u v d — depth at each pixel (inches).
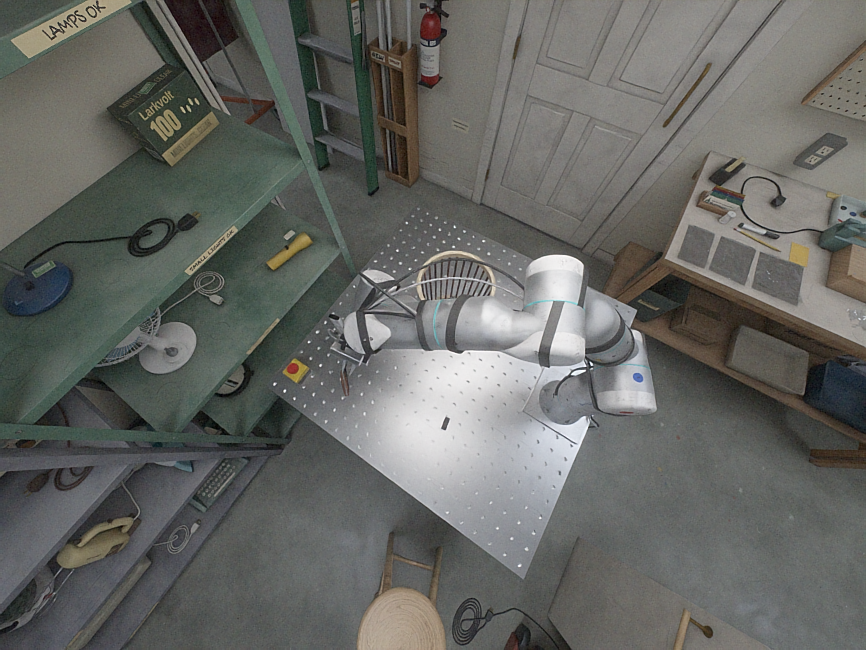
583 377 33.82
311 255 47.15
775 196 50.01
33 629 41.84
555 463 40.62
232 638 57.79
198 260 28.78
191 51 34.01
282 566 61.86
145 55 31.46
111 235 29.76
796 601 57.57
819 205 49.07
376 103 80.50
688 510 63.60
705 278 45.11
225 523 65.02
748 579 59.01
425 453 41.96
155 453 36.67
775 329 64.51
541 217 87.26
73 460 28.32
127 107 28.53
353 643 57.04
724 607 57.53
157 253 28.78
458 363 46.19
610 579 48.67
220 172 32.62
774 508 63.31
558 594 57.99
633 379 27.67
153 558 58.72
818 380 60.00
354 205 97.66
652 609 39.73
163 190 31.85
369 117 80.62
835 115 43.69
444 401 44.10
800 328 45.07
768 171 52.10
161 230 29.82
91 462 30.01
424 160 95.02
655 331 67.28
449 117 78.38
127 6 17.29
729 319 67.87
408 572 60.91
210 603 59.90
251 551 62.98
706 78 47.93
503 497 39.28
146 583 57.25
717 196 47.46
